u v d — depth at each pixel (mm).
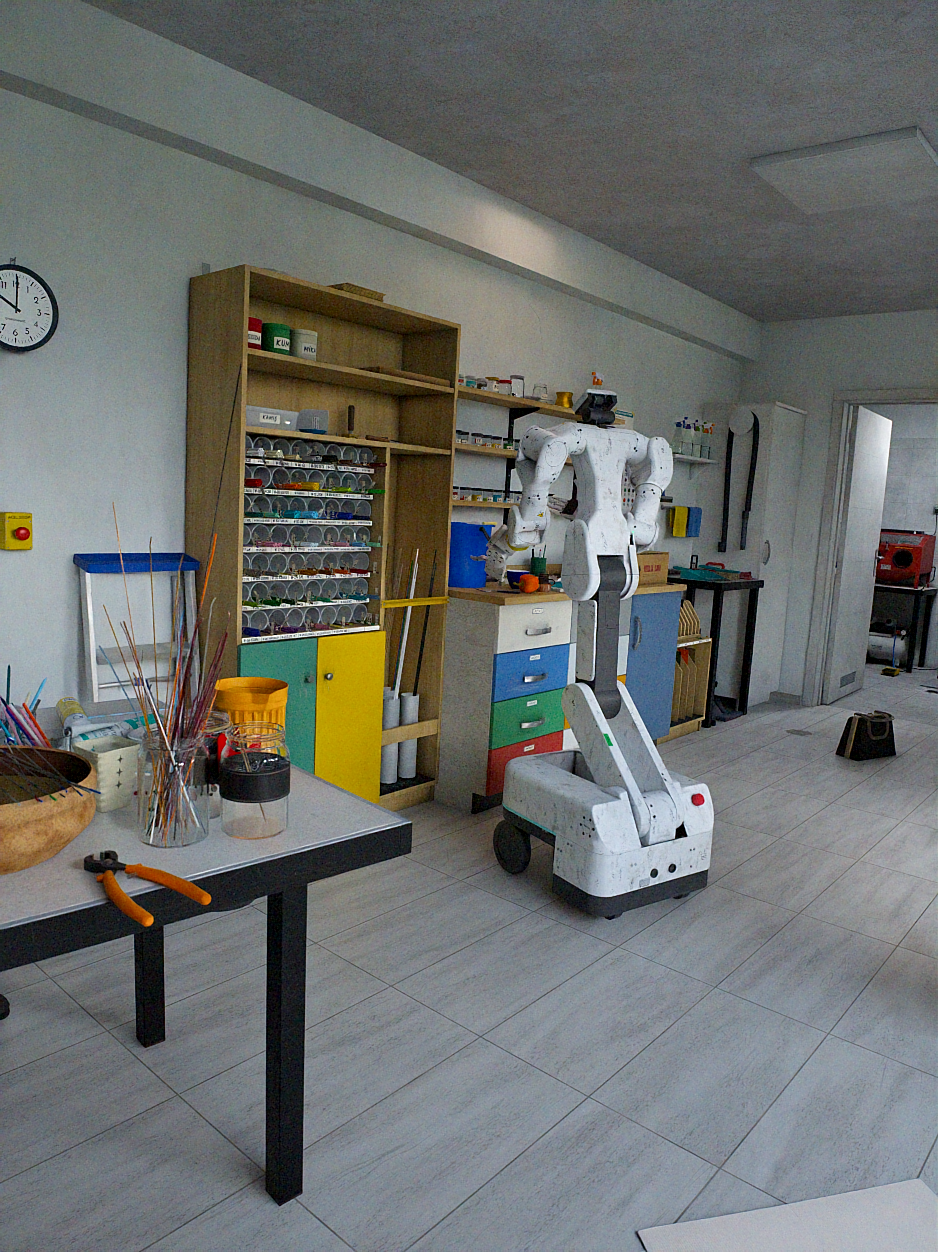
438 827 3365
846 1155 1688
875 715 4720
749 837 3427
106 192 2600
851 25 2280
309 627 2990
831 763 4551
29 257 2459
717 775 4239
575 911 2716
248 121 2804
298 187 3061
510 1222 1492
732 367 5948
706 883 2842
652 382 5167
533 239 3986
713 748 4734
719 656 5747
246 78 2775
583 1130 1736
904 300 5092
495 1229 1475
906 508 7949
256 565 2976
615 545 2862
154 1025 1920
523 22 2386
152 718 1714
